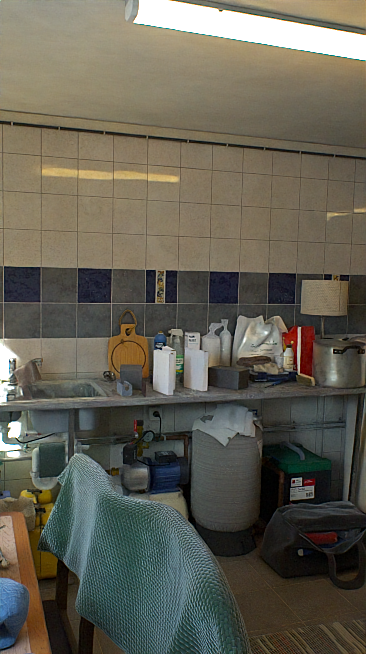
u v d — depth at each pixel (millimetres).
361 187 3909
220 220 3613
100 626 1558
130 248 3451
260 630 2602
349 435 3651
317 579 3050
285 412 3893
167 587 1394
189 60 2327
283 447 3801
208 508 3261
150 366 3562
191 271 3586
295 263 3808
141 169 3426
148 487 3299
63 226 3316
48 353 3359
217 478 3224
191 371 3203
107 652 2427
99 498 1623
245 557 3267
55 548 1906
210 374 3286
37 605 1474
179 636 1185
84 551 1757
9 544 1794
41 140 3234
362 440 3537
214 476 3229
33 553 2929
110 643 2486
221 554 3272
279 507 3367
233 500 3228
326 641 2524
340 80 2522
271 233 3732
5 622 1318
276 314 3800
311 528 3090
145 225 3466
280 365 3585
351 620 2694
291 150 3704
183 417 3664
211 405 3717
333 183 3839
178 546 1364
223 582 1189
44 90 2764
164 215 3497
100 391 3063
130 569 1531
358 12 1868
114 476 3558
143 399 2926
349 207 3895
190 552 1300
